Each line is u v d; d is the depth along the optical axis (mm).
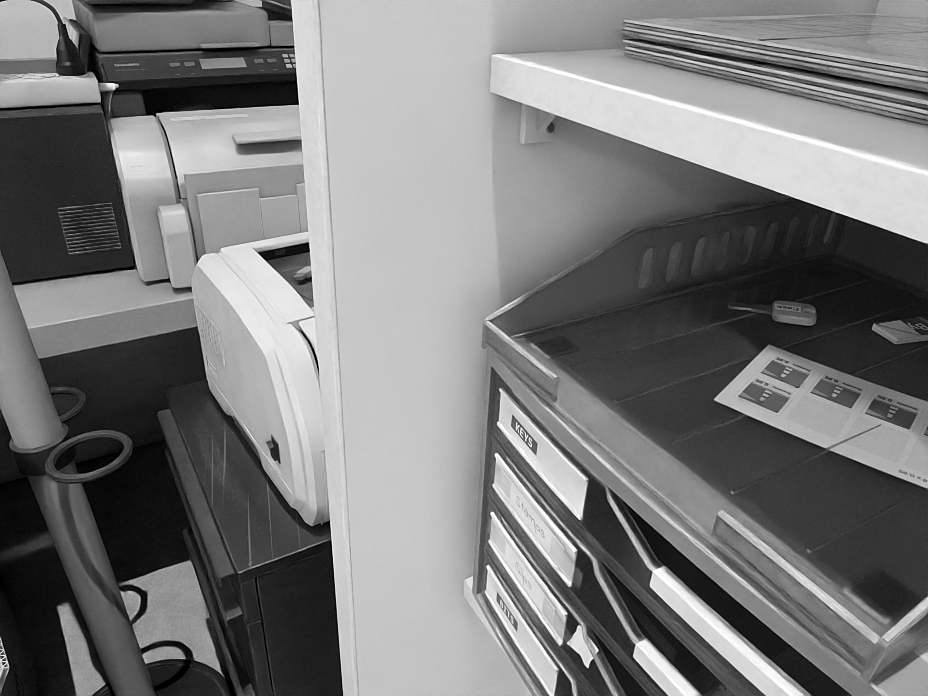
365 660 550
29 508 1700
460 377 467
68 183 1036
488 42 371
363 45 339
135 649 1120
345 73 340
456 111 379
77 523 971
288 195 1087
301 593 857
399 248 399
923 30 382
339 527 484
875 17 446
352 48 337
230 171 1035
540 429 401
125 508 1712
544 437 395
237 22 1236
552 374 375
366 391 433
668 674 339
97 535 1010
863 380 408
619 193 466
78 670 1339
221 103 1353
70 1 1412
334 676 959
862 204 220
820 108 279
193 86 1214
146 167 1025
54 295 1047
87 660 1358
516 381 412
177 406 1057
